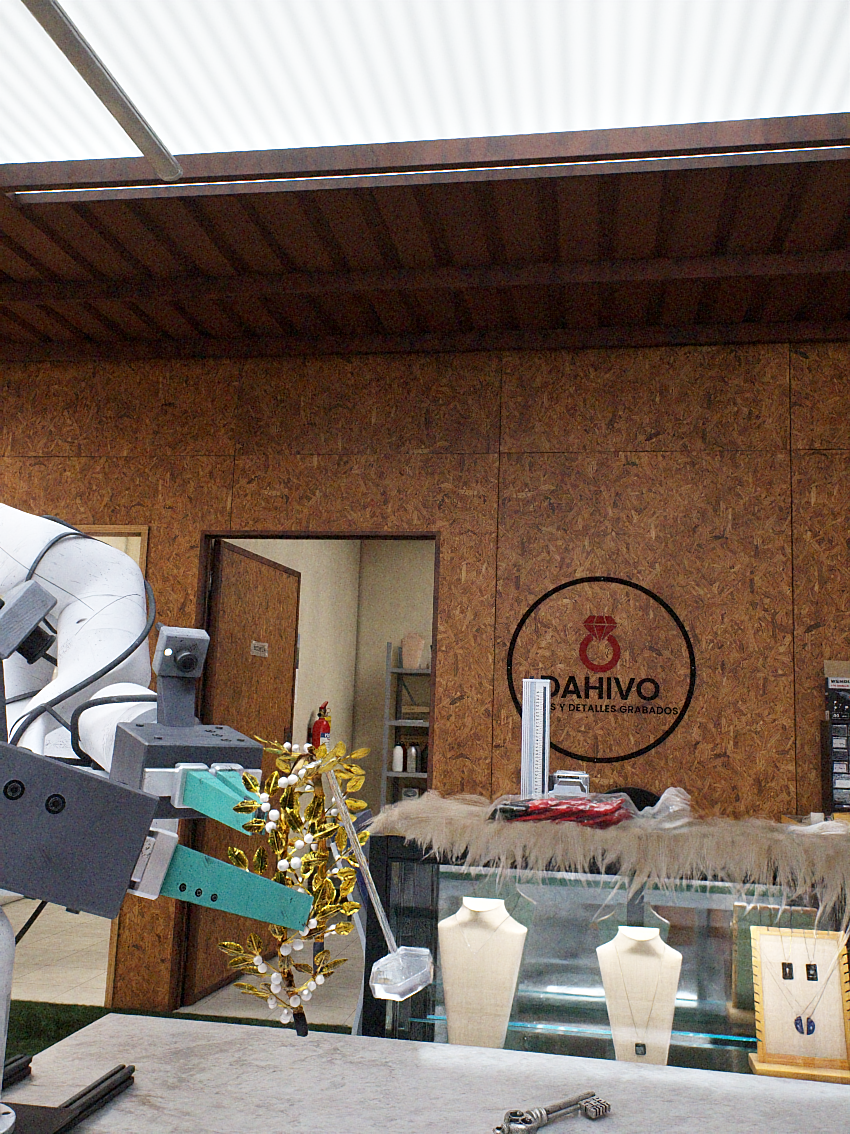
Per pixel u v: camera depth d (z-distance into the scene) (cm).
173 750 72.2
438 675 441.6
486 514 448.4
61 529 99.5
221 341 474.5
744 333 435.2
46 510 483.3
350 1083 123.4
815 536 424.3
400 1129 110.2
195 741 73.8
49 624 101.6
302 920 51.6
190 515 471.1
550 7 258.6
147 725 77.5
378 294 419.8
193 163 318.8
